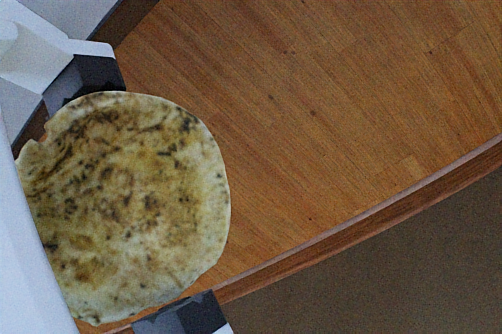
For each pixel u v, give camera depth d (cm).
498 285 91.2
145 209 11.5
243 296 172.0
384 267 127.3
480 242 104.9
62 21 26.4
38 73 10.3
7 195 6.3
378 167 135.2
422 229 125.6
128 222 11.4
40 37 9.3
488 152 120.9
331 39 111.5
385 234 136.7
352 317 123.0
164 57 122.1
